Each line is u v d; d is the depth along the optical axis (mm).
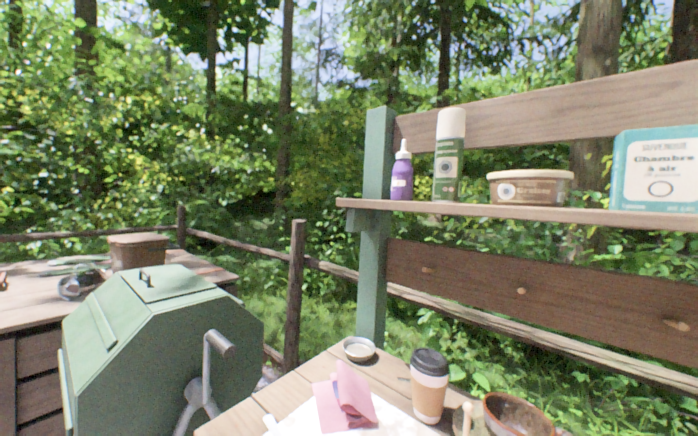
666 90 384
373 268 681
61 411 875
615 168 373
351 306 2712
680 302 376
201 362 685
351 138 6130
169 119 9369
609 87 422
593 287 435
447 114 504
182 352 647
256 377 818
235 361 759
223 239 1642
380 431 420
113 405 550
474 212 423
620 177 354
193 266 1449
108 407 544
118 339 580
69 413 555
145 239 1128
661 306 388
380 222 669
